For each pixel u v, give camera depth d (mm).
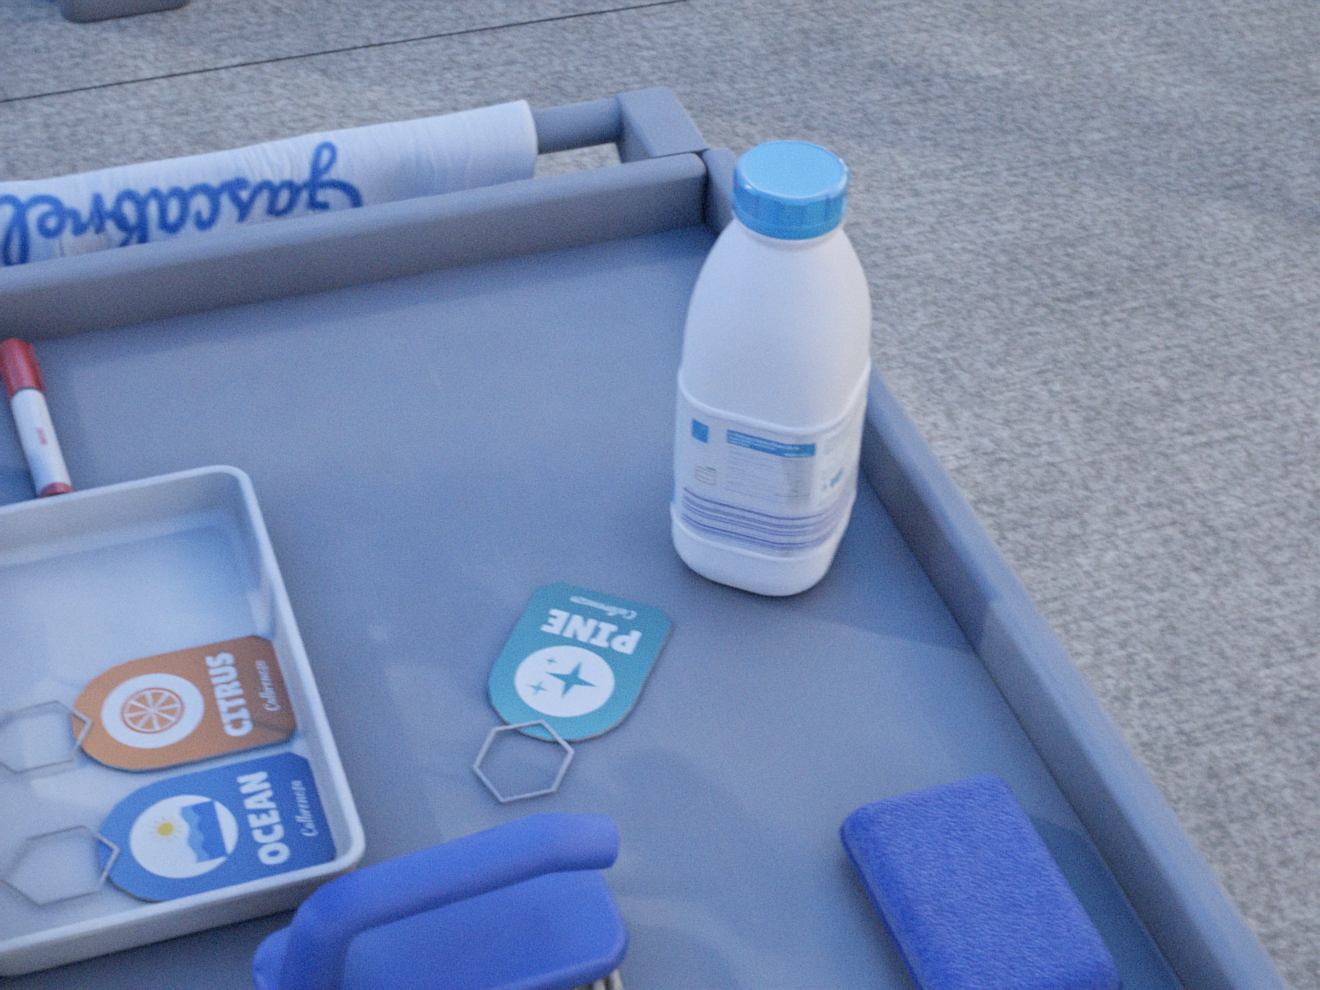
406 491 1153
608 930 902
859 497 1161
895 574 1119
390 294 1279
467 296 1280
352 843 941
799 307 988
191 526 1122
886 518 1150
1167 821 951
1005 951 909
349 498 1147
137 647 1058
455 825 988
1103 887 974
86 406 1195
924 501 1107
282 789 992
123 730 1014
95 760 1005
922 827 957
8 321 1222
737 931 950
